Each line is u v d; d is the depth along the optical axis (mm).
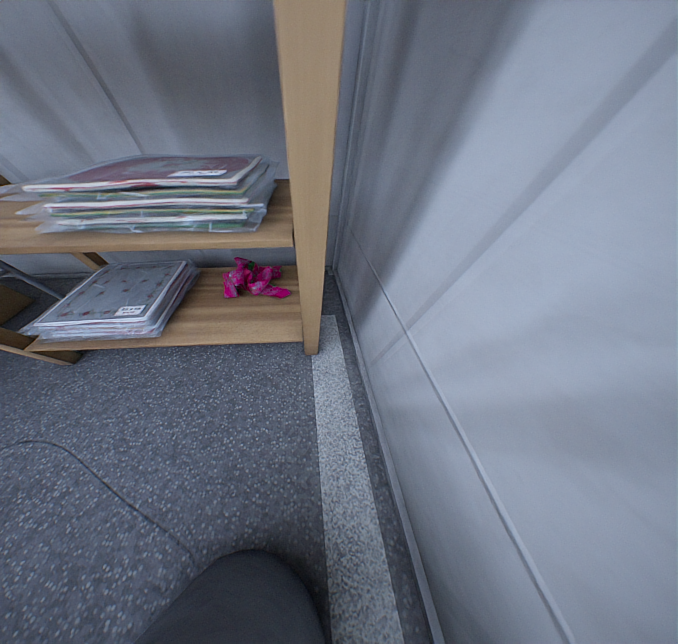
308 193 203
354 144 548
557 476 139
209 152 581
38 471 435
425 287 279
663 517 97
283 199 384
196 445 468
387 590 320
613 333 111
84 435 485
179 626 202
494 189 173
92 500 401
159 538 363
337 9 115
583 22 116
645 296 100
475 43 182
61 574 335
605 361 114
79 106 490
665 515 97
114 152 571
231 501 398
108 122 516
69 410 528
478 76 182
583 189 120
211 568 317
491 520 193
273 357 642
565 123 126
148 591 322
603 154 111
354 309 679
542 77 136
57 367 622
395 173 343
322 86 140
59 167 597
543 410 146
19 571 338
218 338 536
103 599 317
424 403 296
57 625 301
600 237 114
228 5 383
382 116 380
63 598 318
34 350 520
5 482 422
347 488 410
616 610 114
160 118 514
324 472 429
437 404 266
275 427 494
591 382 120
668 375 94
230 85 471
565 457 134
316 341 545
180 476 427
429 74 245
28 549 355
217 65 444
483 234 186
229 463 442
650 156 97
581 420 126
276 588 273
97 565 342
